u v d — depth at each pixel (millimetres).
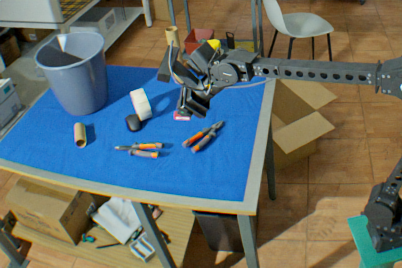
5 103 1255
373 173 2080
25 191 1390
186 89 904
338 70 725
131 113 1384
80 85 1269
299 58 3385
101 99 1379
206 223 1487
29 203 1329
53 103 1411
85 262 1448
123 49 3575
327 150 2292
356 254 1569
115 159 1142
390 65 681
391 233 827
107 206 1578
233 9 4465
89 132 1261
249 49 3081
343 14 4249
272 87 1560
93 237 1423
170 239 1469
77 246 1359
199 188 1048
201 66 862
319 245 1635
